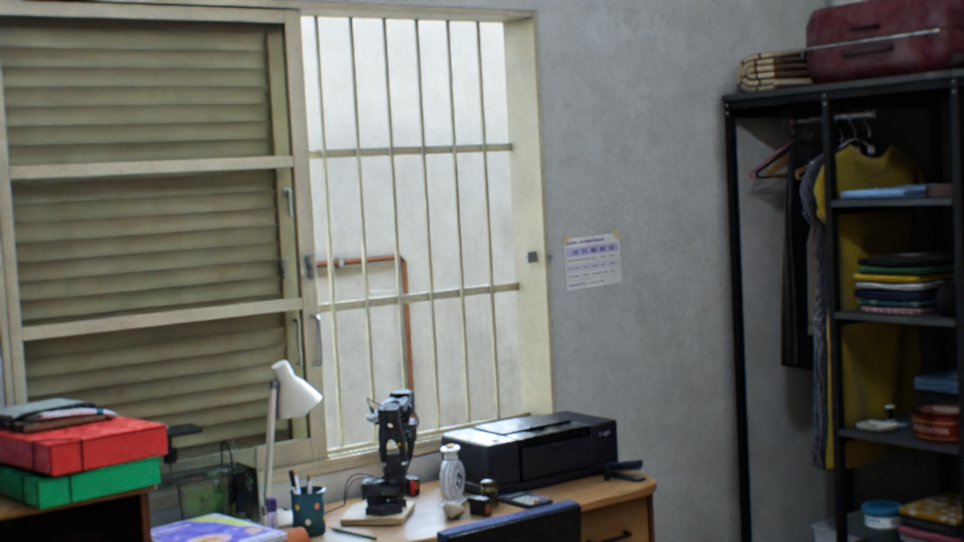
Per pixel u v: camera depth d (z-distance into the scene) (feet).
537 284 11.907
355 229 17.512
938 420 11.334
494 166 18.839
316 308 10.469
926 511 11.707
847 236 12.411
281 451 10.319
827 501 14.198
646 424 12.592
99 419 8.670
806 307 12.847
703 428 13.050
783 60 12.624
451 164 18.398
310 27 17.035
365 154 11.135
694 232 12.904
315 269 10.454
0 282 8.983
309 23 17.024
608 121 12.206
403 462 10.061
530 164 11.843
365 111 17.554
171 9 9.688
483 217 18.748
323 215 17.221
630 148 12.377
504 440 10.435
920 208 13.104
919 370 13.078
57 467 7.928
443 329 18.392
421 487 10.846
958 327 11.005
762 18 13.395
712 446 13.131
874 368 12.729
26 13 9.070
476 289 11.856
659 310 12.653
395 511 9.802
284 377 9.884
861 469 14.098
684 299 12.847
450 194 18.401
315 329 10.469
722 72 13.075
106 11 9.401
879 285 11.788
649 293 12.570
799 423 13.895
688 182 12.837
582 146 12.029
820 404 12.479
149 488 8.499
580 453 10.810
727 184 13.059
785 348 12.768
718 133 13.064
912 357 13.070
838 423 12.151
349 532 9.504
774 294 13.611
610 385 12.308
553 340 11.888
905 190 11.440
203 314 9.905
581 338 12.083
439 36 18.222
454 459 10.212
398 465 9.959
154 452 8.424
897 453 13.691
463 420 18.636
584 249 12.072
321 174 17.187
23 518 9.049
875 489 13.966
